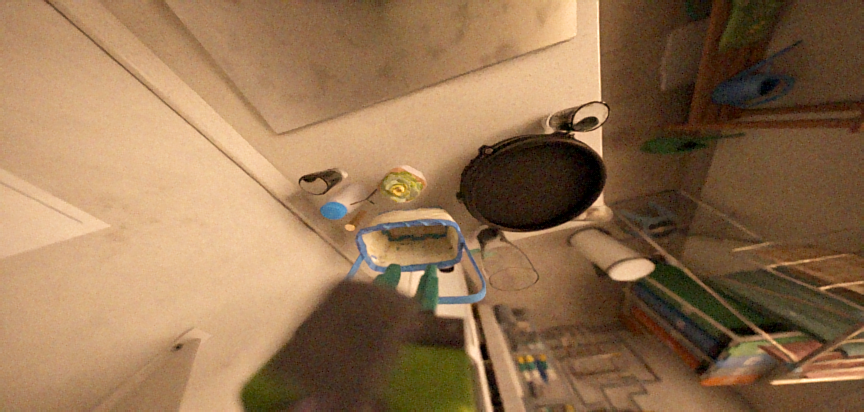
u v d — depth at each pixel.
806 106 0.750
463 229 0.453
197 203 0.249
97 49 0.229
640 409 1.746
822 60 0.697
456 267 1.655
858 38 0.628
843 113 0.706
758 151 0.939
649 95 1.016
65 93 0.194
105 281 0.168
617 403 1.867
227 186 0.290
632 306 2.043
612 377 2.035
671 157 1.207
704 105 0.901
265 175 0.339
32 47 0.188
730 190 1.105
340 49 0.257
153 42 0.263
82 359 0.145
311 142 0.339
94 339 0.152
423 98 0.299
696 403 1.724
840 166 0.759
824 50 0.686
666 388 1.854
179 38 0.260
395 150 0.346
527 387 2.027
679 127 0.998
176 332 0.189
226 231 0.263
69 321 0.147
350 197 0.331
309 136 0.333
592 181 0.322
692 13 0.829
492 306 2.245
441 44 0.253
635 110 1.057
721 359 1.258
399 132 0.328
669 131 1.119
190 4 0.234
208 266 0.231
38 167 0.164
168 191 0.229
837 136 0.737
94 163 0.190
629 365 2.075
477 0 0.230
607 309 2.263
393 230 0.449
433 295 0.142
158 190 0.222
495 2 0.231
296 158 0.356
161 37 0.260
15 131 0.162
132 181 0.207
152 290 0.187
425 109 0.307
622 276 1.249
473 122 0.318
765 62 0.731
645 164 1.235
